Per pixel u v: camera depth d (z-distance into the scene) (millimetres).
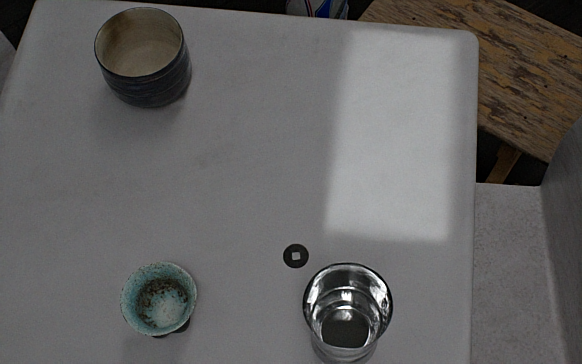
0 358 692
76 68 843
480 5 1389
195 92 823
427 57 836
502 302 1039
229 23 866
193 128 802
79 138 800
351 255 729
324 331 675
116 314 708
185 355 688
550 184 1064
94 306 713
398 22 1376
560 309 1033
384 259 727
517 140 1254
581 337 960
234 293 715
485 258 1067
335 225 745
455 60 833
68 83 833
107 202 763
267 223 748
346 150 784
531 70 1319
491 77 1315
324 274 619
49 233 749
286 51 846
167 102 791
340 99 814
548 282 1057
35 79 837
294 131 796
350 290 656
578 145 954
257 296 713
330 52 843
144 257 734
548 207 1083
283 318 702
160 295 700
